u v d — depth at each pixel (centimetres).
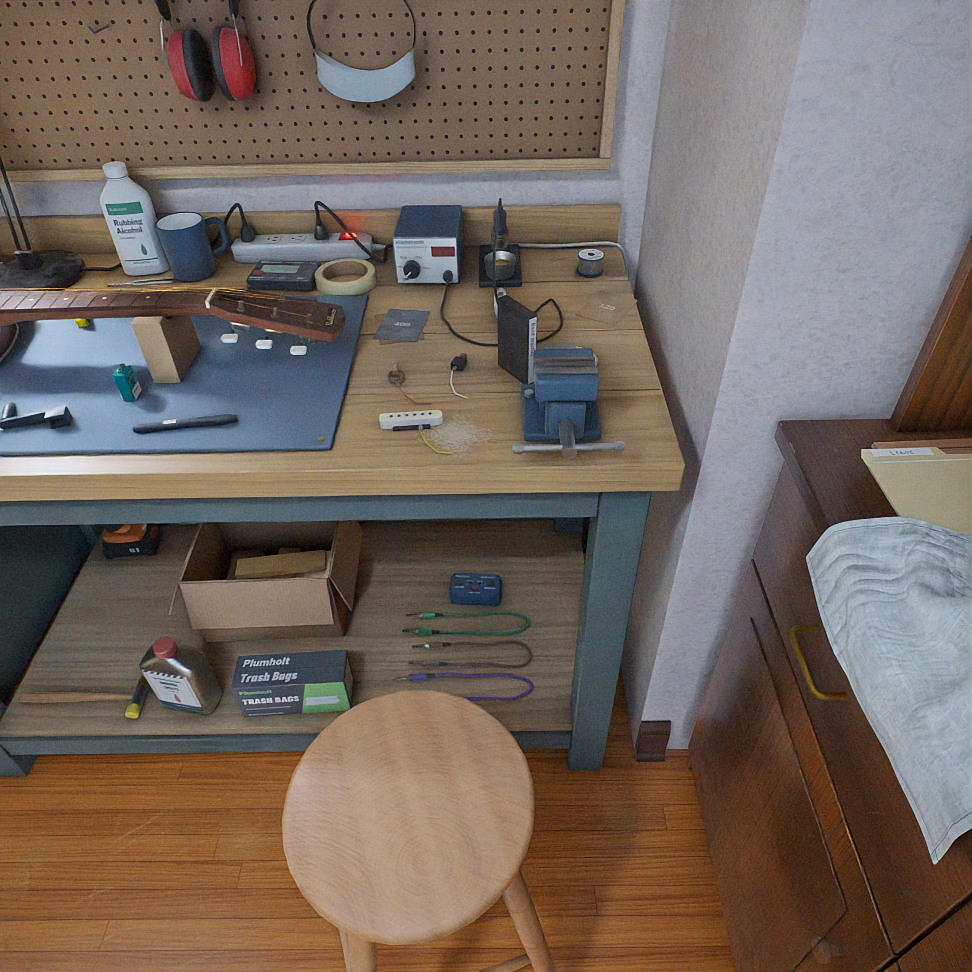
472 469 91.6
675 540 117.4
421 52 116.0
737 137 84.8
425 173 128.1
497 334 114.9
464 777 91.1
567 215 134.3
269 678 140.5
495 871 82.9
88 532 181.9
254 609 149.3
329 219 134.8
